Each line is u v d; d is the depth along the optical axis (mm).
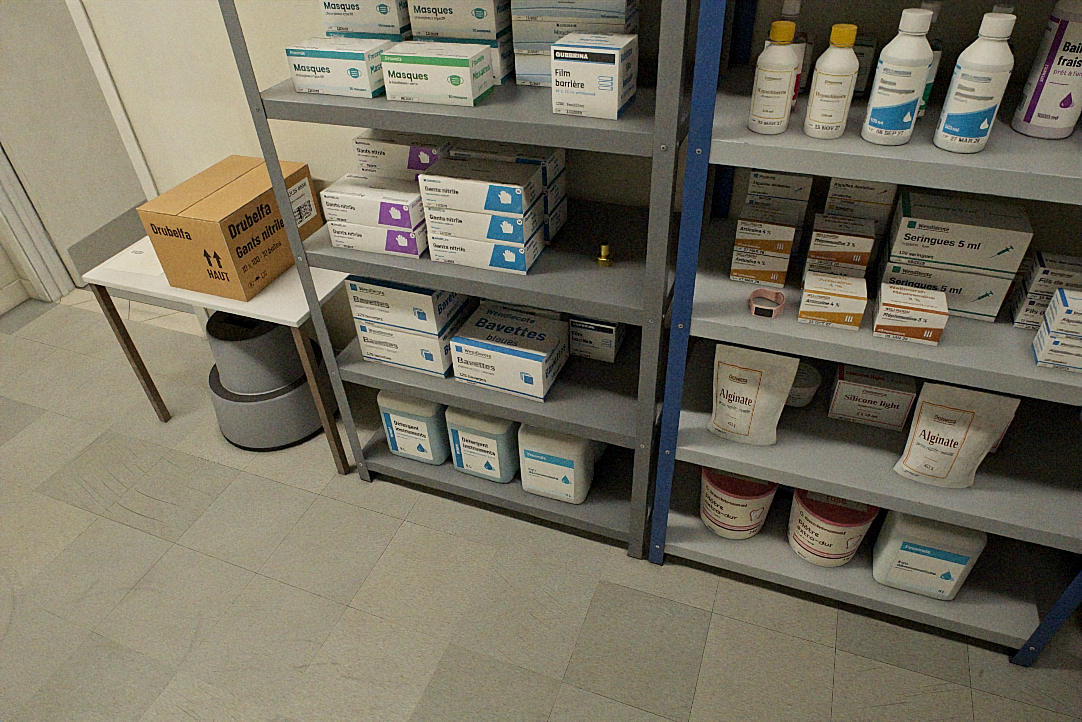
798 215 1381
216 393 2209
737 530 1776
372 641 1732
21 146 2777
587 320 1785
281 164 2002
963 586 1667
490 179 1423
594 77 1192
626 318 1417
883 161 1058
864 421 1606
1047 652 1627
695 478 1977
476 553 1928
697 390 1732
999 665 1609
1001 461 1504
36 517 2093
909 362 1245
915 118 1067
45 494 2166
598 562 1888
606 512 1895
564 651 1691
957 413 1348
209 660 1708
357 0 1414
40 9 2765
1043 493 1429
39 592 1881
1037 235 1454
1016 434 1565
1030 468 1484
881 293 1282
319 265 1650
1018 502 1414
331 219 1608
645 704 1581
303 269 1676
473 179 1428
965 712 1530
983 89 989
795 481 1516
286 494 2127
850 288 1294
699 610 1761
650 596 1799
